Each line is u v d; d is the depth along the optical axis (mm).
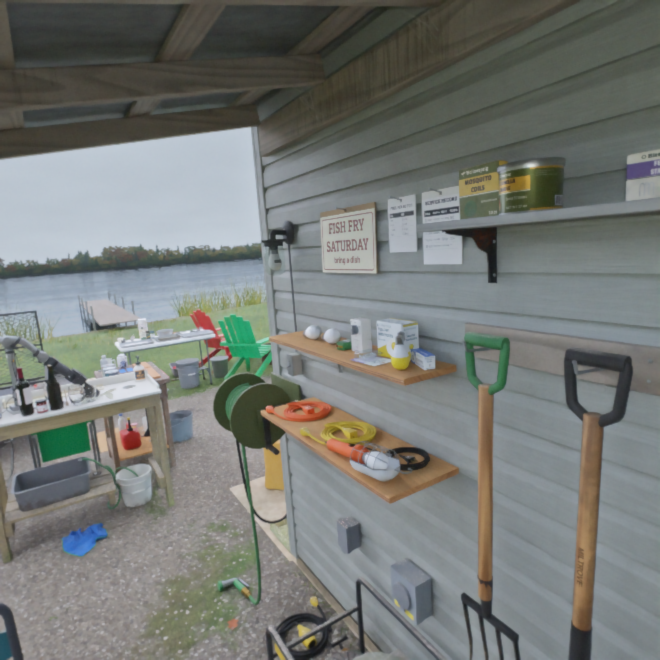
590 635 941
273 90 2055
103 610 2424
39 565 2827
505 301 1156
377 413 1721
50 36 1063
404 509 1660
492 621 1197
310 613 2308
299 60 1532
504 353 1040
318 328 1801
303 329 2127
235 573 2635
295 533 2585
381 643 1946
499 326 1170
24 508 2959
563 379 1054
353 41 1511
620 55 857
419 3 1087
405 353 1292
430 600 1582
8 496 3184
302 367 2195
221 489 3589
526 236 1091
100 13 1013
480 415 1113
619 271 916
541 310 1075
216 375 6842
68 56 1189
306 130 1754
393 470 1259
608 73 888
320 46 1501
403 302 1512
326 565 2298
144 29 1138
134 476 3580
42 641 2251
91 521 3270
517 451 1194
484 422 1107
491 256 1154
